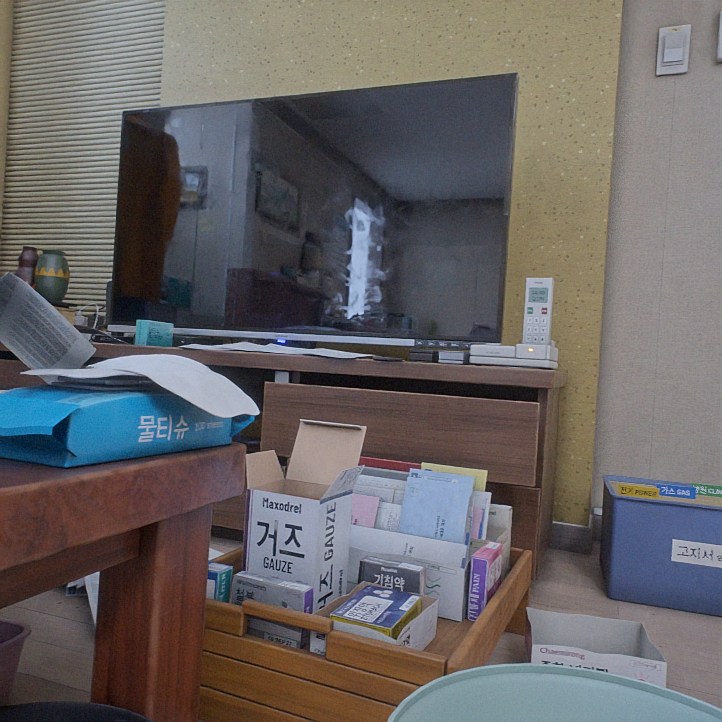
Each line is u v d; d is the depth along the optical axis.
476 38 1.664
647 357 1.641
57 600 1.061
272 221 1.564
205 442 0.637
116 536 0.574
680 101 1.630
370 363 1.286
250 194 1.588
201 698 0.738
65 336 0.597
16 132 2.264
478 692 0.383
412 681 0.639
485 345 1.223
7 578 0.471
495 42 1.647
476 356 1.229
